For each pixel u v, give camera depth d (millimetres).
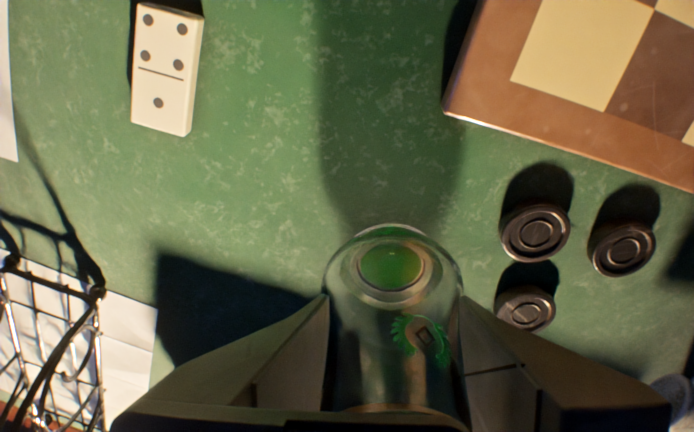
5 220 205
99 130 175
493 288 207
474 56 139
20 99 169
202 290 220
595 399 66
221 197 189
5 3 146
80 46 156
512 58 138
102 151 180
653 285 200
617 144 151
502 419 92
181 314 231
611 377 74
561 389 71
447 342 134
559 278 201
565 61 137
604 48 134
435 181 178
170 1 146
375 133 168
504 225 179
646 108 143
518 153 169
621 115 145
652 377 237
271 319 228
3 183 193
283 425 62
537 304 202
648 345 222
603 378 74
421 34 147
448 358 128
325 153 174
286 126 169
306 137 171
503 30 134
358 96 161
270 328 108
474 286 207
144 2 142
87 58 158
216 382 77
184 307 228
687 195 173
